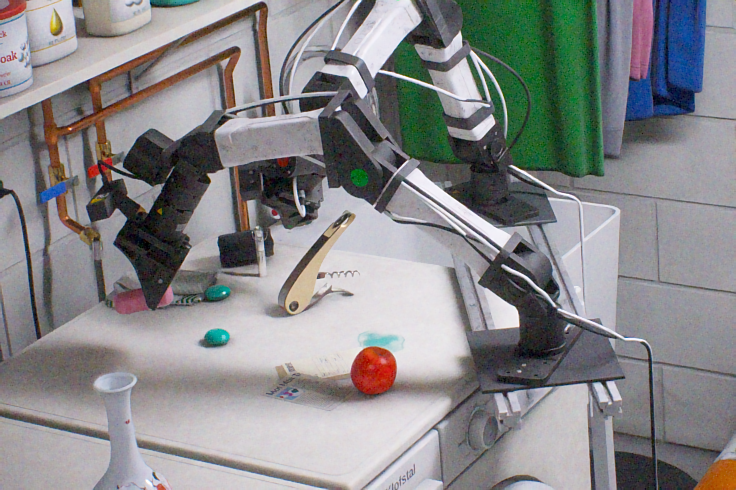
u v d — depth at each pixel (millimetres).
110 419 2198
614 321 3689
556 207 3712
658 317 4462
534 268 2683
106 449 2650
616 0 3675
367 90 2982
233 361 2885
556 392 3018
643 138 4324
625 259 4454
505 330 2828
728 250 4312
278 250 3286
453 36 3090
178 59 3471
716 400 4460
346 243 3715
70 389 2836
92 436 2715
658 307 4453
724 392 4442
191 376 2847
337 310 3032
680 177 4310
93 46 2942
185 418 2720
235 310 3062
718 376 4439
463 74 3159
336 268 3193
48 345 2989
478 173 3264
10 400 2816
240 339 2957
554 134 3758
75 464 2615
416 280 3121
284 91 3585
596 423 3771
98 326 3043
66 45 2891
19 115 3127
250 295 3114
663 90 4138
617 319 4521
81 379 2865
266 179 3009
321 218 3708
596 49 3659
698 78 4069
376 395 2743
